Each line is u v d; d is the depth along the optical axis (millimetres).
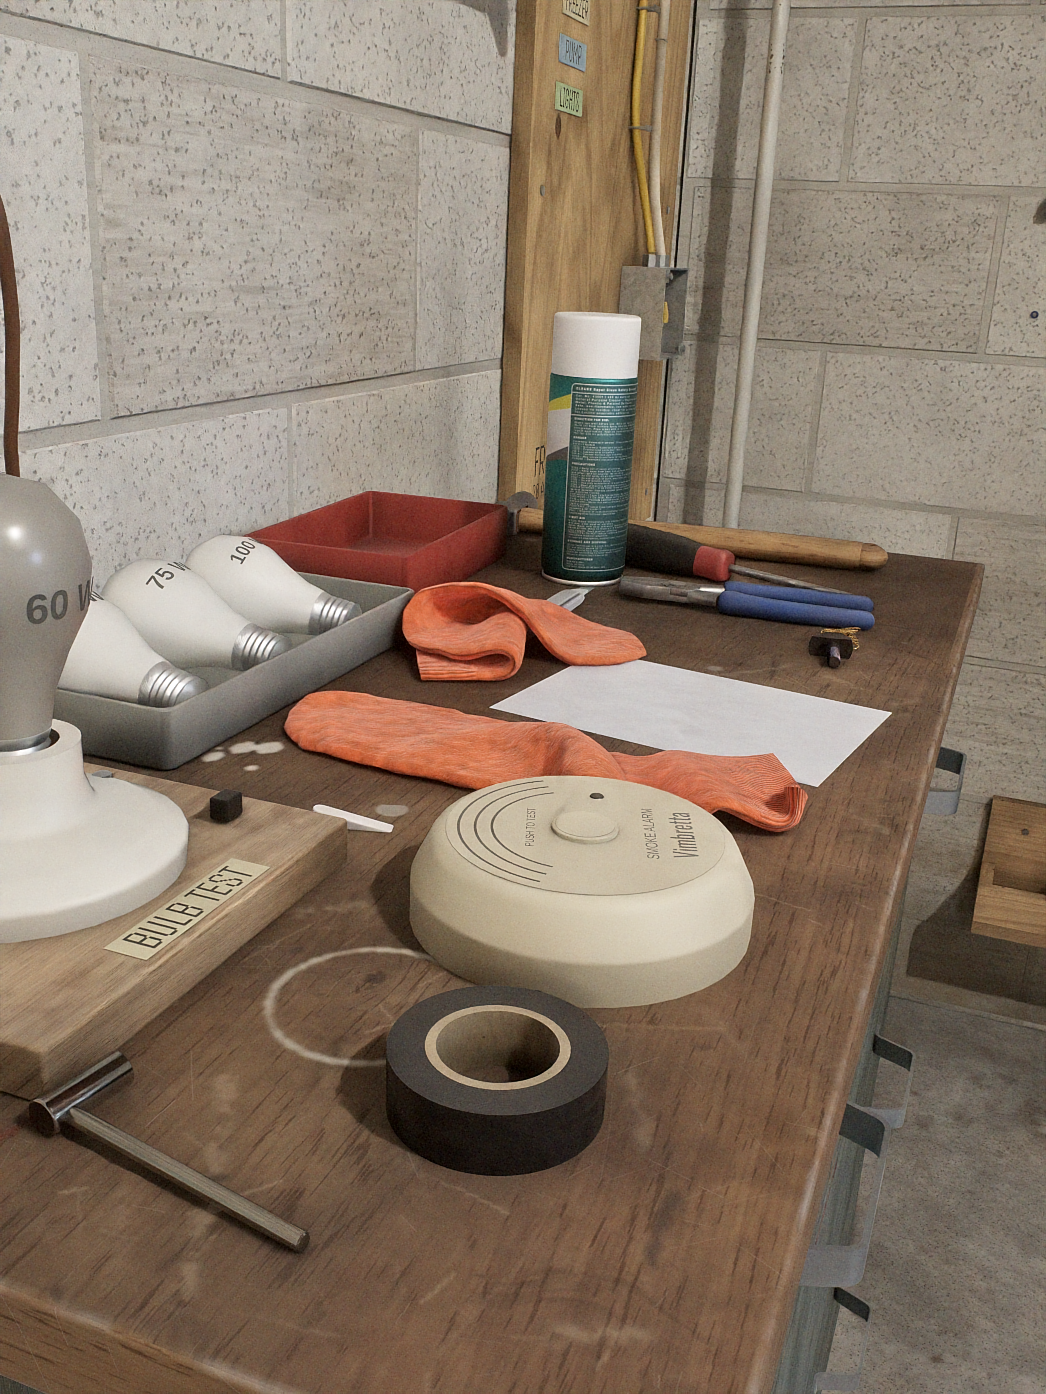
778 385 1802
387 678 721
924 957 1973
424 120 1064
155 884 432
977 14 1587
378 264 1026
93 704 584
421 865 456
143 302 770
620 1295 303
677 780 567
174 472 826
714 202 1761
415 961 439
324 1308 295
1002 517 1748
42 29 667
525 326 1276
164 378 800
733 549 1038
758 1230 325
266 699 646
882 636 847
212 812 488
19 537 393
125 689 614
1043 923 1762
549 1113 337
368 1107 364
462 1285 304
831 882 509
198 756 601
